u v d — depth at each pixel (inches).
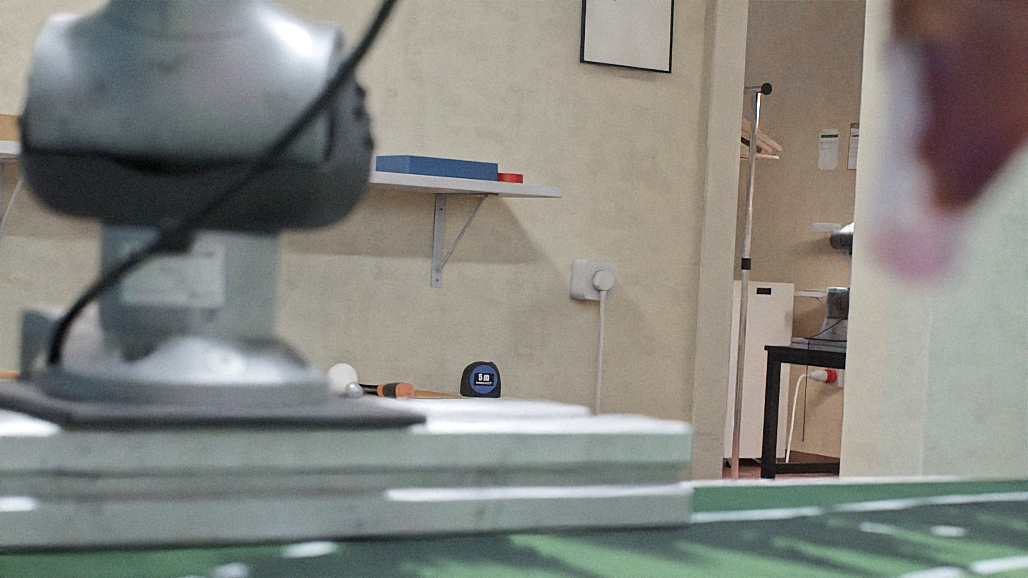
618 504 28.82
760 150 264.46
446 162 134.40
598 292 149.47
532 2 147.53
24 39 126.43
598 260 149.42
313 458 26.00
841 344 292.81
